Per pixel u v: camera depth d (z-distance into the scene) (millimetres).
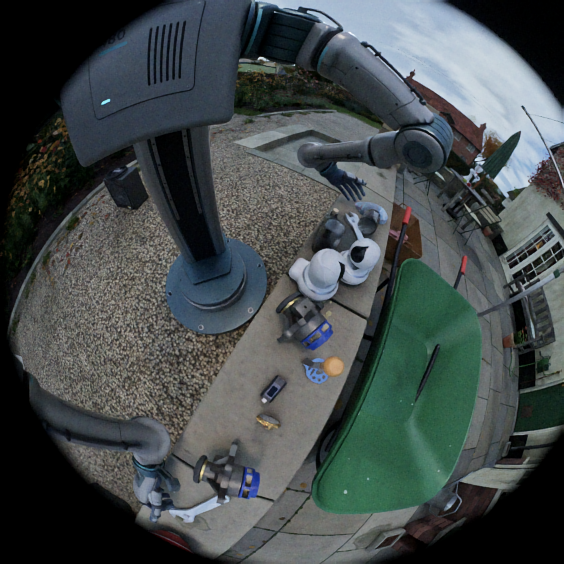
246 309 750
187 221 486
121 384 408
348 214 607
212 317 689
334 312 406
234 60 97
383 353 609
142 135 118
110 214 781
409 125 165
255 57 120
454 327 603
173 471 122
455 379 465
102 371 382
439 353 615
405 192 2254
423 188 2751
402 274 566
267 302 377
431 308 622
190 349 629
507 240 2673
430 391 517
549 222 1188
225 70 105
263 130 1979
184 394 520
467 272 1752
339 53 101
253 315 752
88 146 64
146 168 266
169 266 778
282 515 284
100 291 557
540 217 1475
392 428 435
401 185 2361
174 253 820
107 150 94
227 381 275
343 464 268
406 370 590
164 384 507
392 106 150
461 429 286
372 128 4633
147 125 112
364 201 688
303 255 464
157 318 638
